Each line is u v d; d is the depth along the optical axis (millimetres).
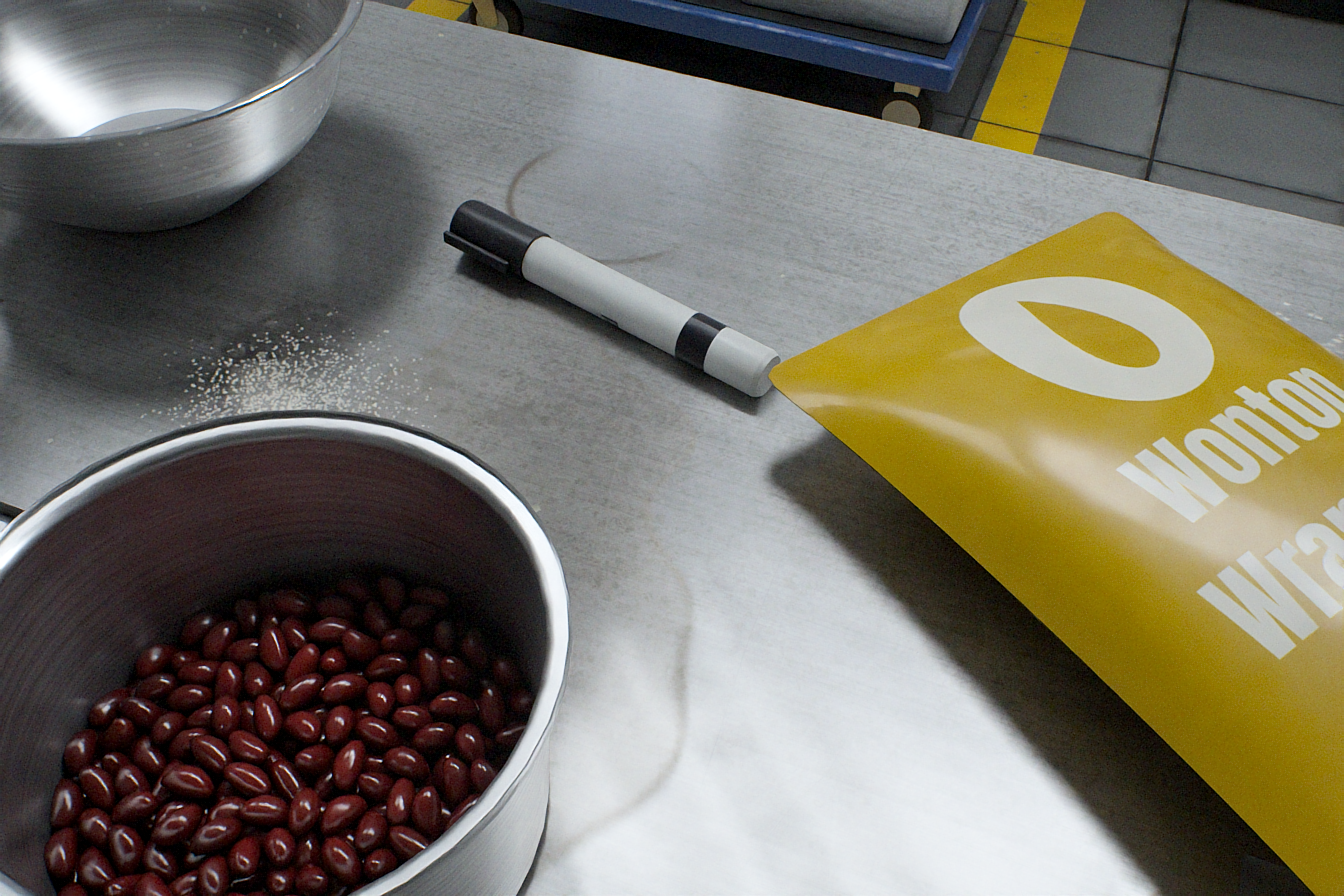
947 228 496
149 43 531
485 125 534
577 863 316
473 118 538
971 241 490
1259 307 400
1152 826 327
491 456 408
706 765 335
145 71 529
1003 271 428
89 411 416
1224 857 322
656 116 543
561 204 499
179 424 413
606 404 425
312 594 351
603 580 376
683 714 346
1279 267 485
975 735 344
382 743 315
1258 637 310
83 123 517
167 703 328
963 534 351
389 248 477
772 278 472
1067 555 332
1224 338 374
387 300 457
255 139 435
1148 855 322
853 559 383
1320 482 333
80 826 304
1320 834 289
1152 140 2108
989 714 348
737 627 366
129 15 528
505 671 331
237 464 320
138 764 316
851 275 474
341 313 452
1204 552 323
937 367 378
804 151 528
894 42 1967
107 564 315
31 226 480
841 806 329
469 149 522
